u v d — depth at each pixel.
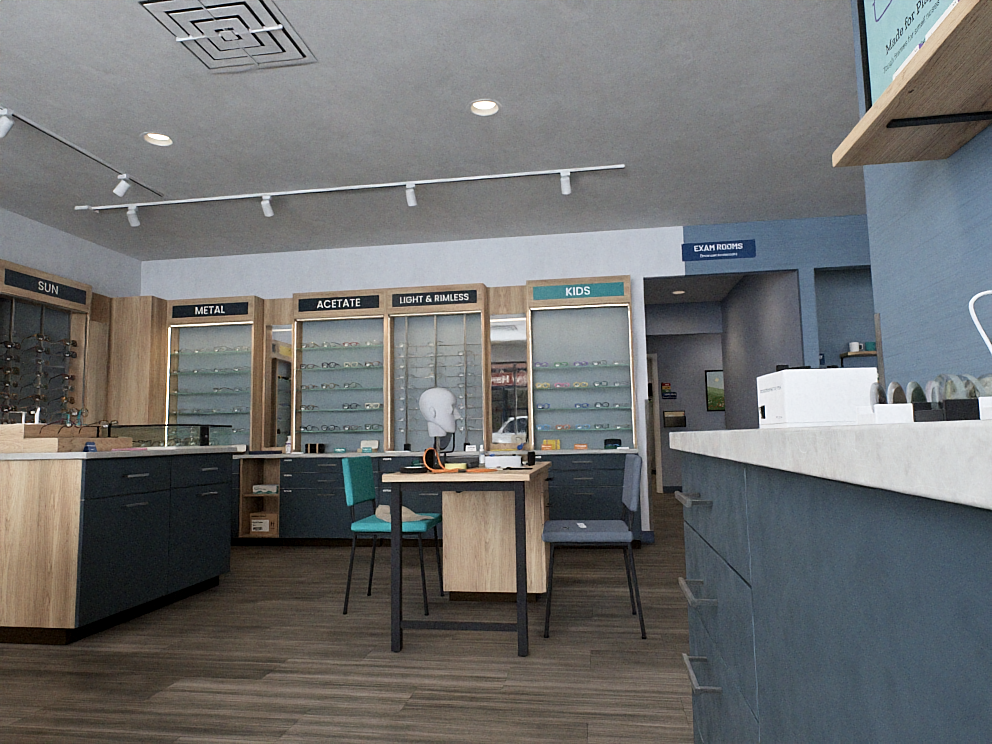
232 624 3.311
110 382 6.064
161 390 6.175
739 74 3.361
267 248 6.248
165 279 6.549
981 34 0.928
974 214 1.266
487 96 3.533
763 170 4.599
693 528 1.254
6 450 3.171
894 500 0.379
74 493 3.070
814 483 0.520
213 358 6.357
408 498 5.539
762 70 3.328
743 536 0.789
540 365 5.699
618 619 3.276
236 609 3.605
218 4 2.733
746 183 4.833
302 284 6.313
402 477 2.862
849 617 0.455
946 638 0.326
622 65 3.260
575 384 5.787
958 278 1.329
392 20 2.877
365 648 2.893
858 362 6.398
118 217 5.319
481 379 5.924
